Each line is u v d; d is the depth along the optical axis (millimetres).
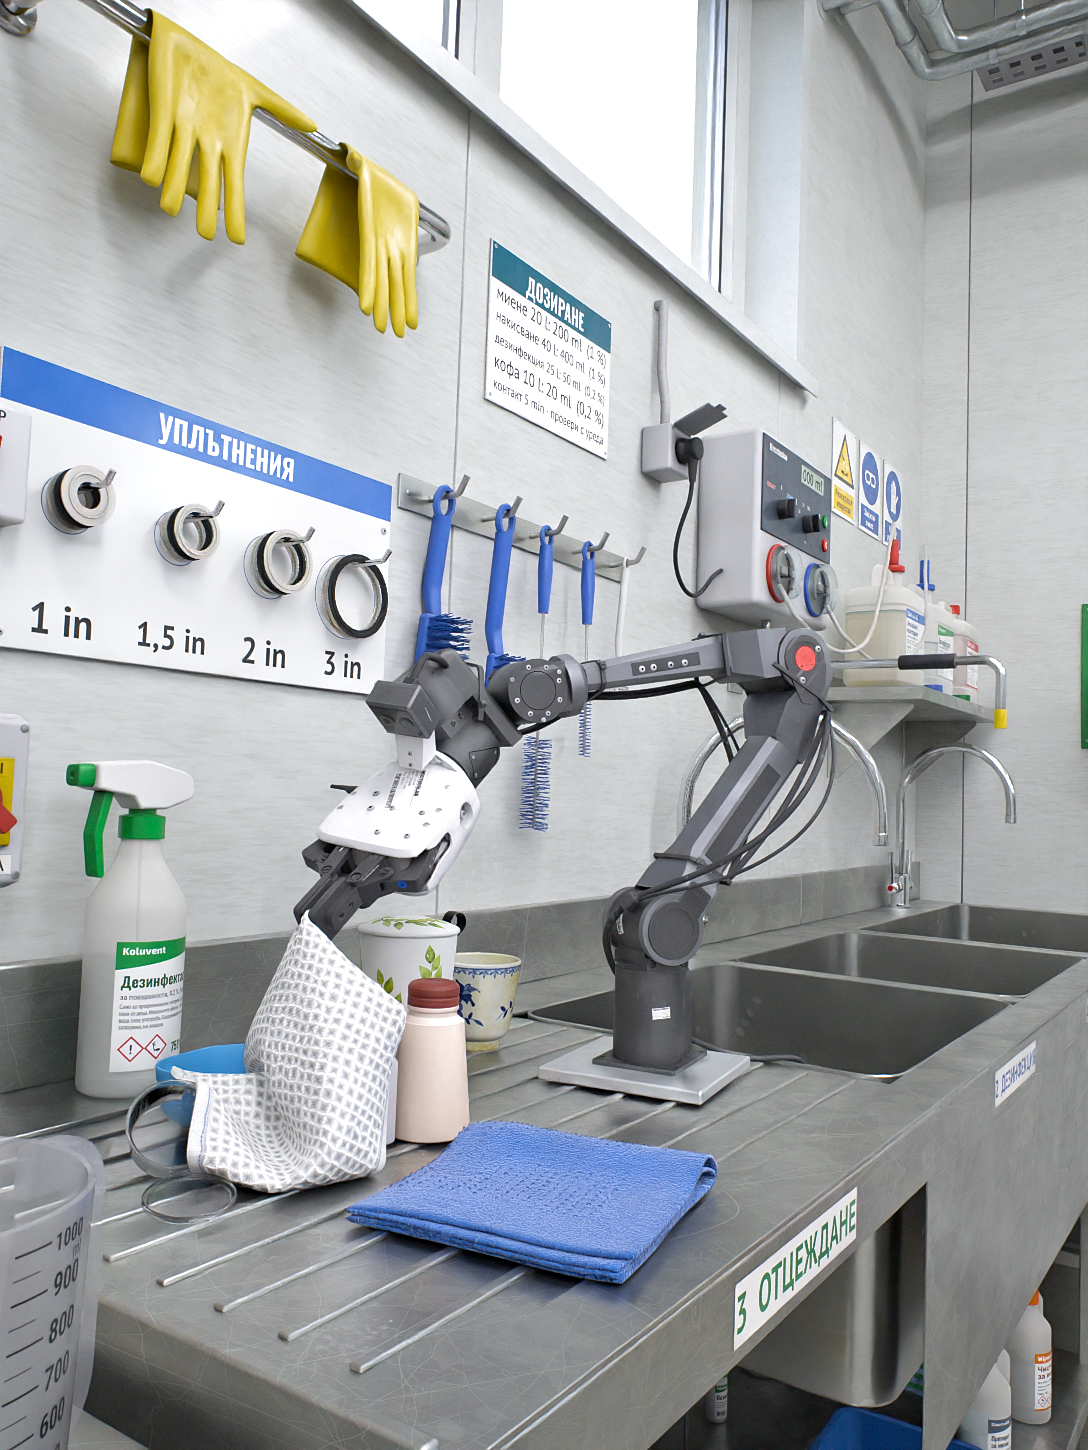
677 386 1859
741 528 1861
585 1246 596
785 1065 1077
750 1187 726
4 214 898
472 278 1402
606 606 1666
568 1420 475
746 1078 1022
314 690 1175
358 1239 623
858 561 2605
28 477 905
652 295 1789
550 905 1503
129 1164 738
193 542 1038
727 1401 1708
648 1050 984
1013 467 2896
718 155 2343
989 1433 1493
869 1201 801
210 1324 527
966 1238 1077
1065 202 2871
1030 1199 1324
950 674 2602
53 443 923
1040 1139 1375
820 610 2079
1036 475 2863
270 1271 585
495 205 1443
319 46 1186
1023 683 2845
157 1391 501
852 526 2571
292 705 1150
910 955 2075
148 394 1009
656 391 1798
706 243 2348
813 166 2380
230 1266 590
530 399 1499
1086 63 2866
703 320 1940
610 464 1678
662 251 1754
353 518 1213
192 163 995
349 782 1217
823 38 2434
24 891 909
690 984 1044
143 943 879
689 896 992
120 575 974
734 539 1867
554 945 1510
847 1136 843
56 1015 910
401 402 1291
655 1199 668
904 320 2914
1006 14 2941
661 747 1806
